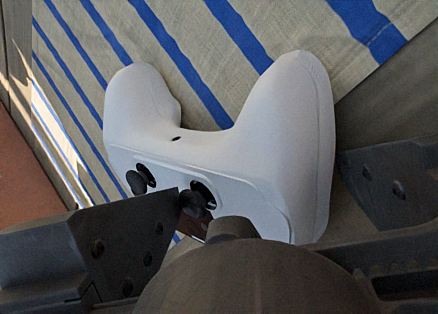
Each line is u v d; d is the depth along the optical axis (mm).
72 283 103
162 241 151
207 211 186
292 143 137
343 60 151
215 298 56
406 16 129
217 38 198
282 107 135
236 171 150
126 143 218
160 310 60
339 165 160
